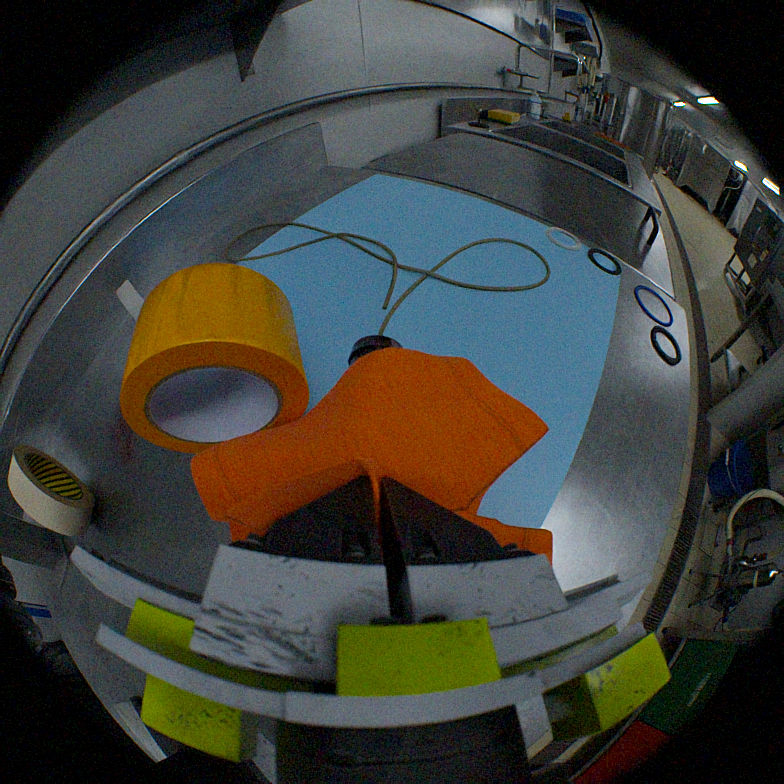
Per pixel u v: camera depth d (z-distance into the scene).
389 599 0.082
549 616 0.053
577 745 0.379
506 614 0.055
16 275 0.095
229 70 0.170
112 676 0.083
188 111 0.186
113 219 0.211
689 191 3.977
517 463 0.182
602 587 0.075
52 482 0.143
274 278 0.277
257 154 0.313
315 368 0.223
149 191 0.235
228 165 0.289
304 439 0.150
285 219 0.339
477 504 0.154
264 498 0.136
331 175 0.406
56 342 0.192
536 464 0.181
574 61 0.598
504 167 0.425
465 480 0.148
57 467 0.152
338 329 0.238
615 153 0.848
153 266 0.292
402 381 0.163
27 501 0.080
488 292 0.250
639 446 0.179
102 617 0.120
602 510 0.163
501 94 0.699
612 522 0.158
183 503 0.180
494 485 0.177
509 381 0.209
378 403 0.153
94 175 0.137
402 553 0.075
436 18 0.250
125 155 0.160
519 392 0.205
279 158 0.349
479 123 0.601
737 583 0.359
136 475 0.190
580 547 0.154
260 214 0.359
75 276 0.199
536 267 0.266
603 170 0.711
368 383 0.160
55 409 0.217
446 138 0.527
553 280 0.257
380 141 0.525
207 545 0.167
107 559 0.152
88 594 0.128
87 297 0.216
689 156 2.500
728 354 1.005
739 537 0.668
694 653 0.315
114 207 0.189
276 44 0.173
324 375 0.220
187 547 0.165
